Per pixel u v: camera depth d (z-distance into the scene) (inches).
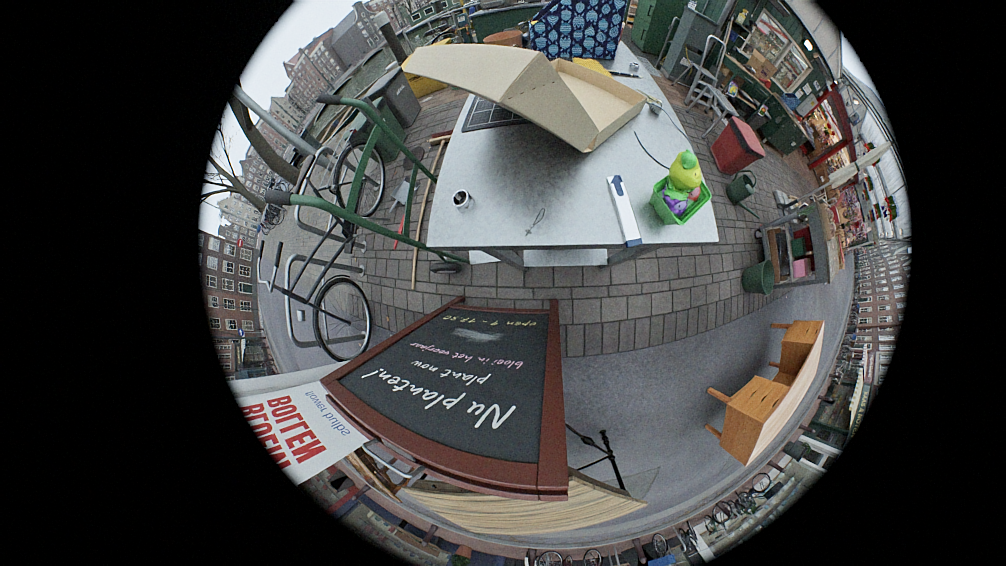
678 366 38.71
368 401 6.26
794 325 24.58
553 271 45.08
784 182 54.52
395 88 37.74
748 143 32.29
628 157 12.93
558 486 3.90
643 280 44.25
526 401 12.42
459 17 33.06
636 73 16.18
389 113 40.60
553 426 9.28
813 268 20.12
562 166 12.69
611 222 11.85
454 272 43.23
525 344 23.20
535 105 5.07
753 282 36.99
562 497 3.53
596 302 43.32
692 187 8.98
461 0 43.33
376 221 48.05
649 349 40.39
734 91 39.22
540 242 11.60
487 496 7.46
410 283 43.89
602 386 38.49
